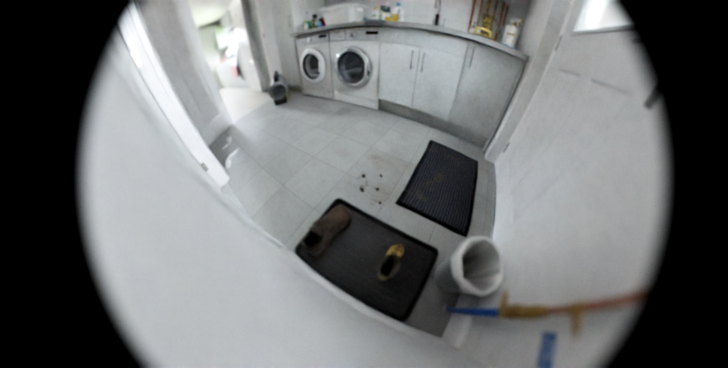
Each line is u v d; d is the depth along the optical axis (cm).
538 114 56.2
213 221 14.7
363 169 102.8
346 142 120.6
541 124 52.1
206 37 205.7
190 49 58.9
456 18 89.8
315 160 107.1
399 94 130.3
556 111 39.7
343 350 10.2
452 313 48.6
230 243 15.0
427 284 59.0
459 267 39.3
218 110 122.6
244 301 7.6
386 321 39.2
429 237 74.4
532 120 62.2
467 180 98.8
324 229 61.1
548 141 44.6
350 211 82.8
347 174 99.7
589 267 9.9
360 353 11.1
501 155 102.2
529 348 11.6
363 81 134.2
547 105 47.1
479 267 49.4
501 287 33.8
